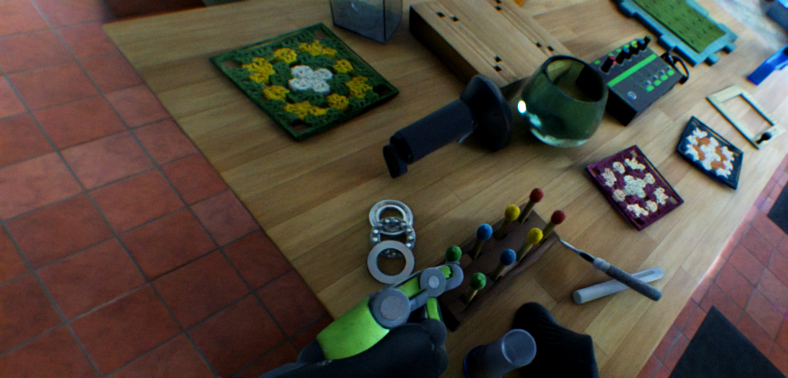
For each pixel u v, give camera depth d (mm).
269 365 966
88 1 1312
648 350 362
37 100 1096
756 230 1901
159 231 1034
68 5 1279
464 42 447
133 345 897
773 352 1540
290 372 137
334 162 351
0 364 808
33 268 906
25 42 1168
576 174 448
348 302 295
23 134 1041
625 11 692
